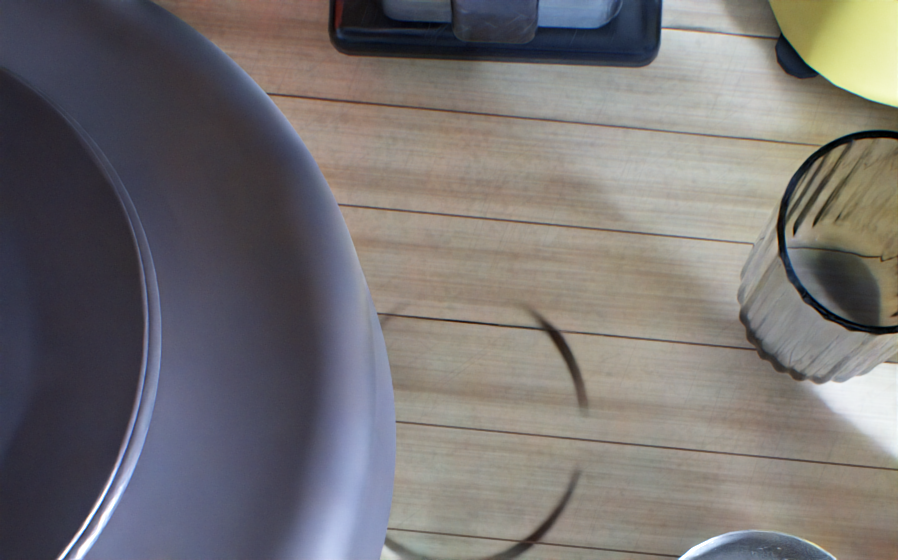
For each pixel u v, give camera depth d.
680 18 0.637
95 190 0.270
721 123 0.633
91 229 0.268
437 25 0.610
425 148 0.633
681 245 0.629
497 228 0.630
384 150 0.633
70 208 0.270
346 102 0.634
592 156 0.632
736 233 0.629
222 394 0.274
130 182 0.279
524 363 0.625
